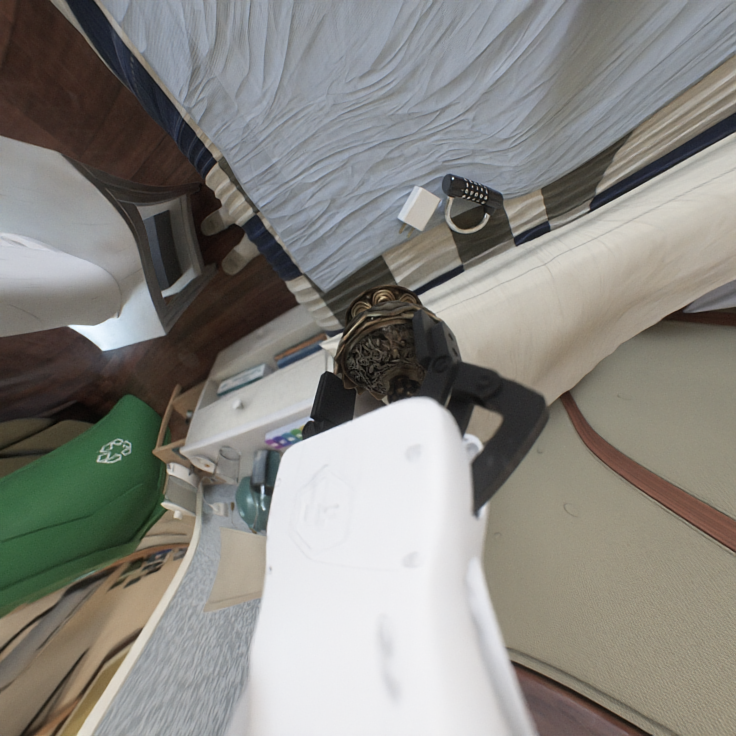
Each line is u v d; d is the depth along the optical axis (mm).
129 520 832
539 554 318
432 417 75
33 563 696
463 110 188
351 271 329
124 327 468
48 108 485
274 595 60
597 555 300
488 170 241
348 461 86
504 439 69
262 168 229
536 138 208
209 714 435
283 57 157
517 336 260
